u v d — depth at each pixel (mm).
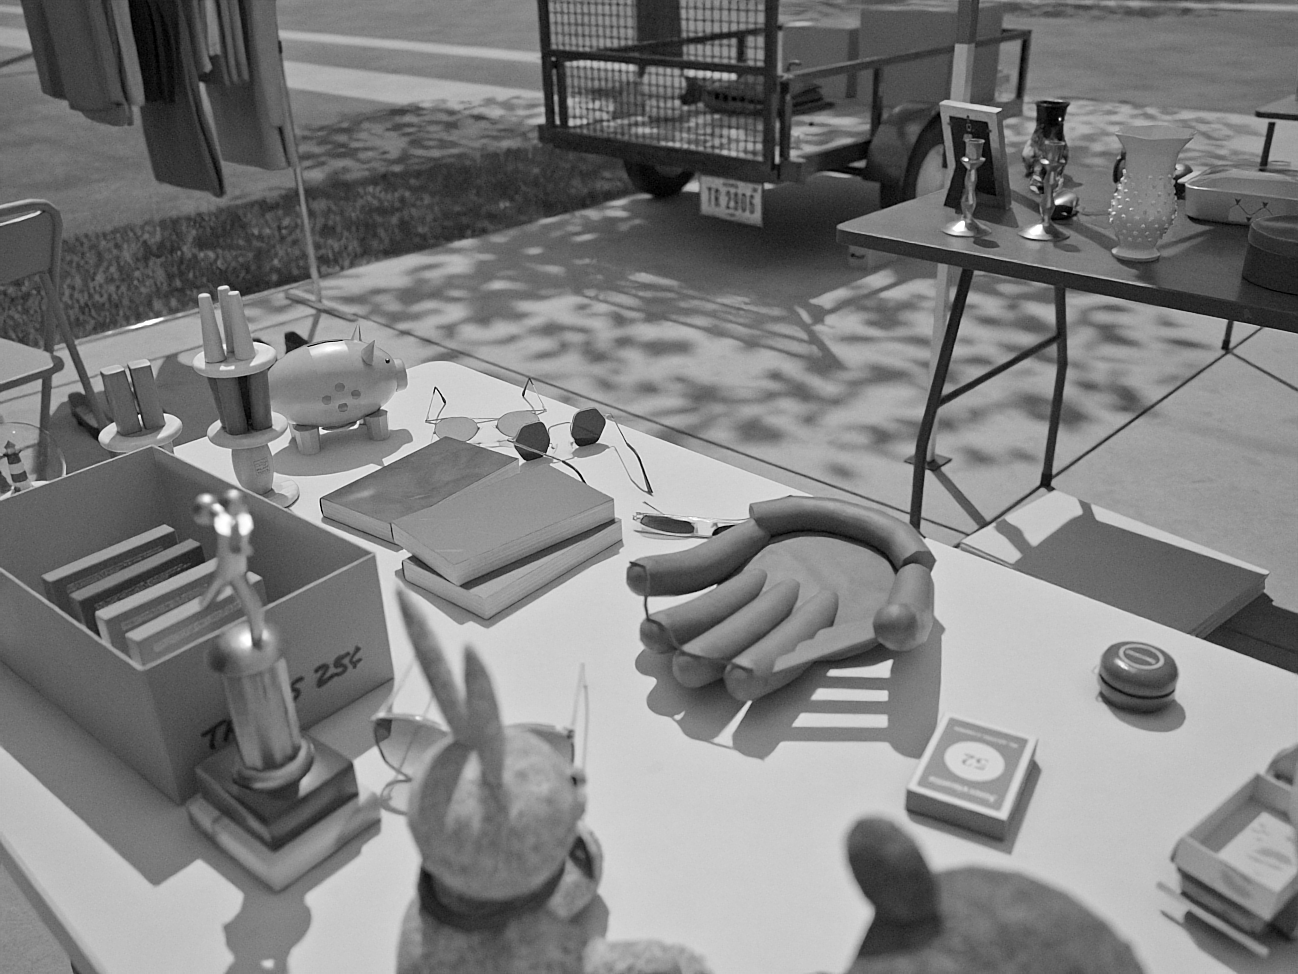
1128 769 800
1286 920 651
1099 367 3479
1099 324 3824
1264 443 2972
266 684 708
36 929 1650
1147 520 2627
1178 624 2165
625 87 9023
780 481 2857
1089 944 387
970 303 4059
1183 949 663
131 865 746
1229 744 821
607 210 5454
